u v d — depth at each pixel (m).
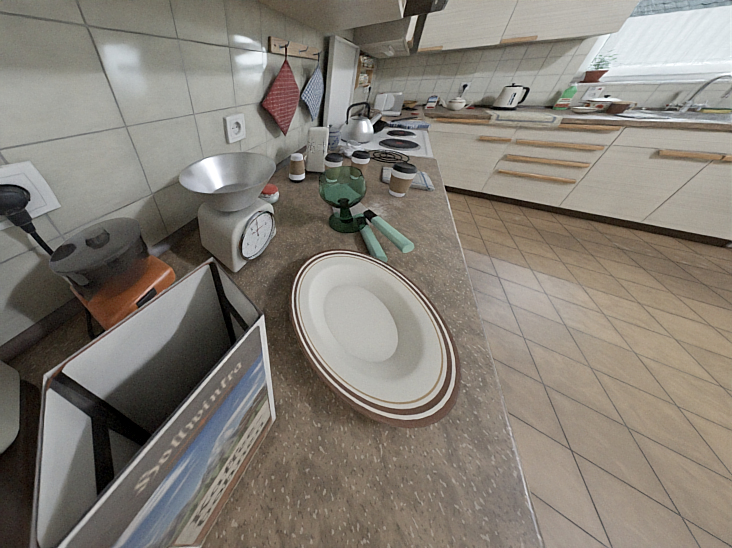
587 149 1.483
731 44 1.370
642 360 0.863
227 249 0.372
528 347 0.922
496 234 1.565
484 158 1.835
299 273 0.349
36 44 0.244
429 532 0.163
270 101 0.639
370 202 0.596
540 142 1.583
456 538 0.161
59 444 0.086
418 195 0.618
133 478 0.073
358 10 0.643
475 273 1.272
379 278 0.341
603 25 1.381
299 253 0.433
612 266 1.272
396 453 0.198
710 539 0.535
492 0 1.605
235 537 0.165
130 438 0.146
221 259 0.403
